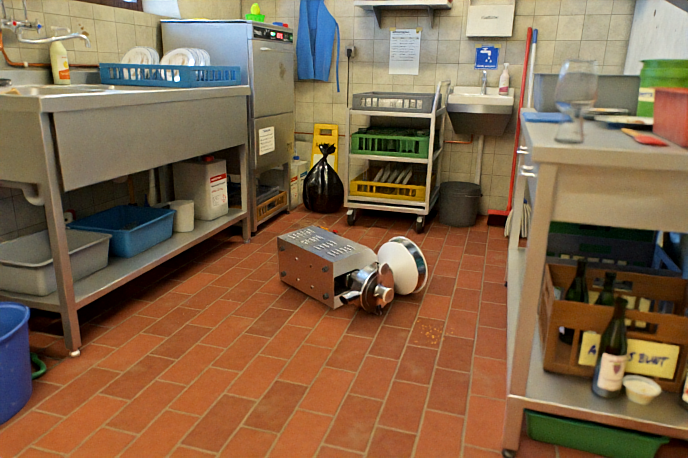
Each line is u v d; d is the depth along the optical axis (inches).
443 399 65.79
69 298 71.13
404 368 72.37
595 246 80.02
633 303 64.65
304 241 94.46
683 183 45.78
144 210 101.18
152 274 102.73
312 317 86.50
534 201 47.91
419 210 130.67
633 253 76.18
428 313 88.87
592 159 44.98
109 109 73.69
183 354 74.65
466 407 64.34
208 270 105.34
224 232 129.55
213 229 105.81
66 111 66.57
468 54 140.14
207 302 91.13
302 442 57.71
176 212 101.95
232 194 134.53
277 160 132.68
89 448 56.25
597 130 58.30
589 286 65.39
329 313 88.04
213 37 115.61
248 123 118.82
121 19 108.02
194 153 95.19
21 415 61.28
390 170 137.75
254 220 125.77
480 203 150.01
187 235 101.60
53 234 68.22
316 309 89.39
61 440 57.36
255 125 118.84
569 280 65.90
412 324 84.90
